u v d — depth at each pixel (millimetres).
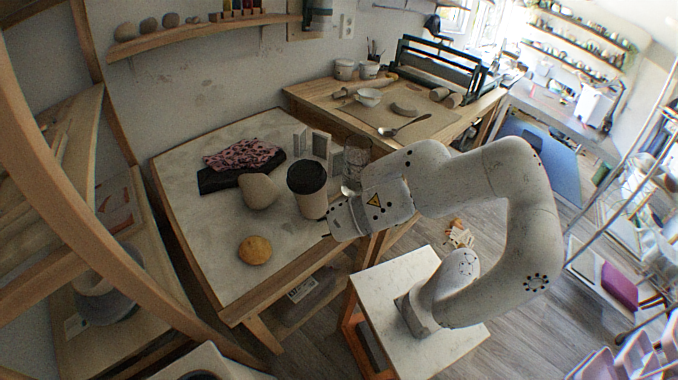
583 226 1701
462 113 1019
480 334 551
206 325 420
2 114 61
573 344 936
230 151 795
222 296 444
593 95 1429
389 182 410
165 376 258
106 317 288
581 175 2389
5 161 73
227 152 792
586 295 1178
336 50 1149
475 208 1788
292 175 521
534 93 1915
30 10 197
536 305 1173
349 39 1162
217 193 654
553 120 1472
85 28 351
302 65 1063
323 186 542
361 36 1206
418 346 535
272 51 911
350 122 839
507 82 2248
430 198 344
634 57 1798
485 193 291
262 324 627
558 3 2388
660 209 1406
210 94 827
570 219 1762
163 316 286
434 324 513
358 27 1151
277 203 647
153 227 518
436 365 495
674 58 1232
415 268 711
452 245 1518
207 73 770
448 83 1201
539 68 3156
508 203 316
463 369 938
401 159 368
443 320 353
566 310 1118
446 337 551
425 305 528
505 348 997
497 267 258
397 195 406
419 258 738
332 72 1222
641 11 1067
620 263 1357
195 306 690
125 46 399
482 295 274
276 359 956
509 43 3235
